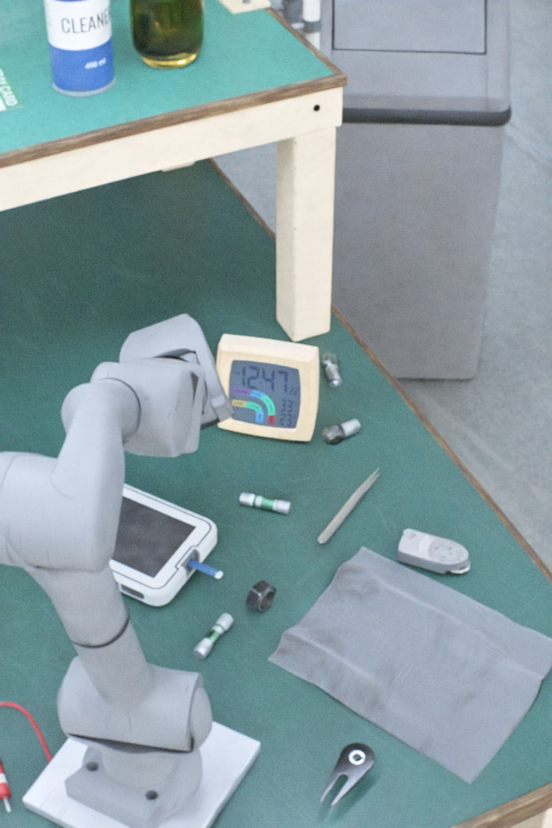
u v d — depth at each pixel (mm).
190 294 1709
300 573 1371
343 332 1652
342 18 2273
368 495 1451
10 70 1432
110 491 794
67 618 901
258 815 1166
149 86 1399
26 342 1642
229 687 1268
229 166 3317
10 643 1306
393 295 2570
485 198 2411
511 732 1227
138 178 1908
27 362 1614
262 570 1375
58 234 1809
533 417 2647
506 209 3179
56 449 1505
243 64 1434
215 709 1250
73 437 810
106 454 805
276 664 1288
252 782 1191
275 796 1180
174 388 987
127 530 1380
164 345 1252
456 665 1283
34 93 1392
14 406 1557
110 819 1146
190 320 1274
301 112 1423
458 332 2625
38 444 1511
